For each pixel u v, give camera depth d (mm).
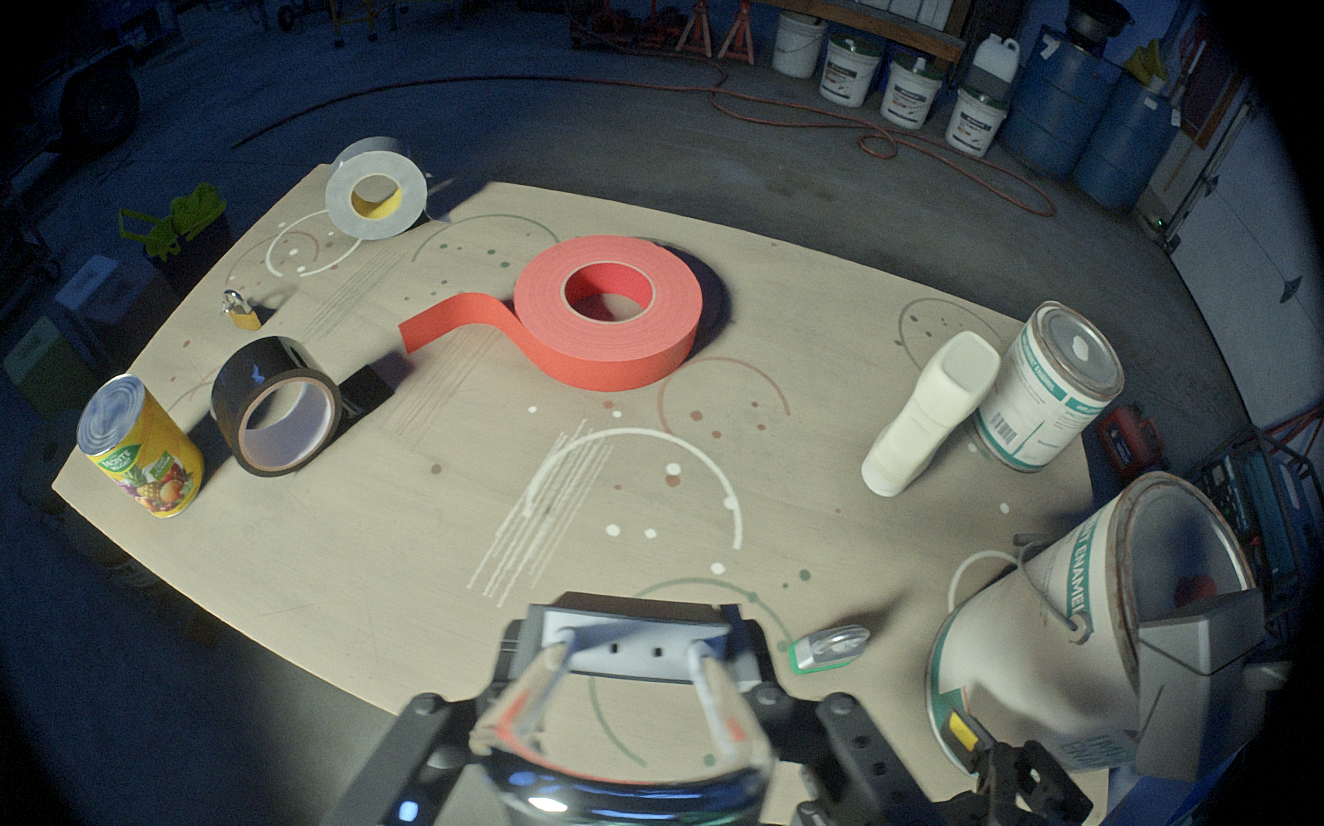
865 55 2408
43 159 2382
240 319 464
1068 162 2535
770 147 2241
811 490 425
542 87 2470
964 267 1883
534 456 424
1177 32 2059
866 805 98
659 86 2514
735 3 4003
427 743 110
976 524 415
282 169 1977
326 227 576
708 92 2562
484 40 2952
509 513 395
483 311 485
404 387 451
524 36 3005
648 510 406
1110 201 2572
